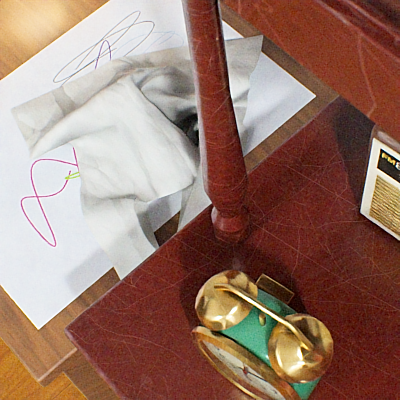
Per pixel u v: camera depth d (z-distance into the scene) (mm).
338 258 734
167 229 918
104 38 1051
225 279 595
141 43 1042
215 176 634
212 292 592
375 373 683
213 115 564
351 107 806
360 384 680
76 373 974
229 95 557
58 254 915
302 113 973
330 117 803
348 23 283
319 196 764
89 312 731
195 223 762
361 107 314
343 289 720
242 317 585
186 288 733
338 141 789
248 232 745
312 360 566
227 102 559
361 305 712
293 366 566
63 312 883
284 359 566
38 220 937
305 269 732
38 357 862
